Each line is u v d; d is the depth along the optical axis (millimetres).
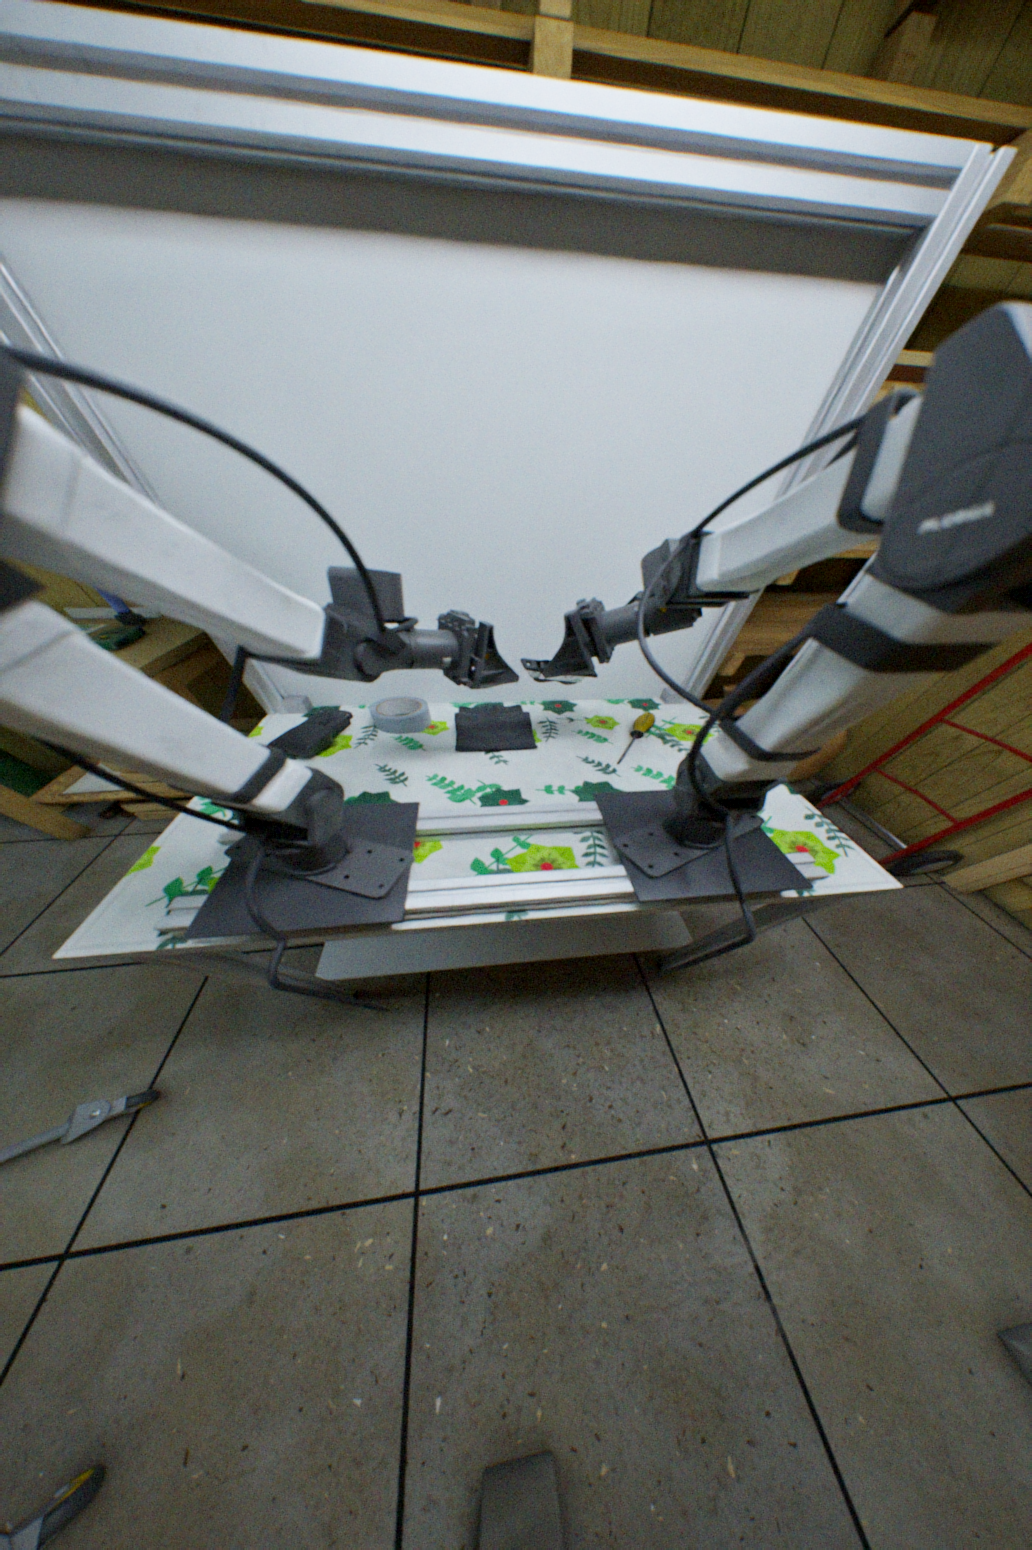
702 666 732
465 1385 544
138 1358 554
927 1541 470
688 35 559
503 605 624
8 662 137
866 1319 597
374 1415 524
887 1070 862
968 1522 479
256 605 228
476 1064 850
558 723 732
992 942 1126
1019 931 1158
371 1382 543
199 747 220
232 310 355
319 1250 637
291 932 373
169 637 969
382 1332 576
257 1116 770
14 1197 674
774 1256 644
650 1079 837
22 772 1331
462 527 523
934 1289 622
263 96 266
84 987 958
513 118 281
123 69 254
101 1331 570
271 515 491
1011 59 600
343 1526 467
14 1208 664
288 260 336
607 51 405
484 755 635
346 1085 814
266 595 233
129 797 1273
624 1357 565
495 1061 856
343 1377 546
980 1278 632
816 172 311
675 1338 579
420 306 363
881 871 455
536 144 286
